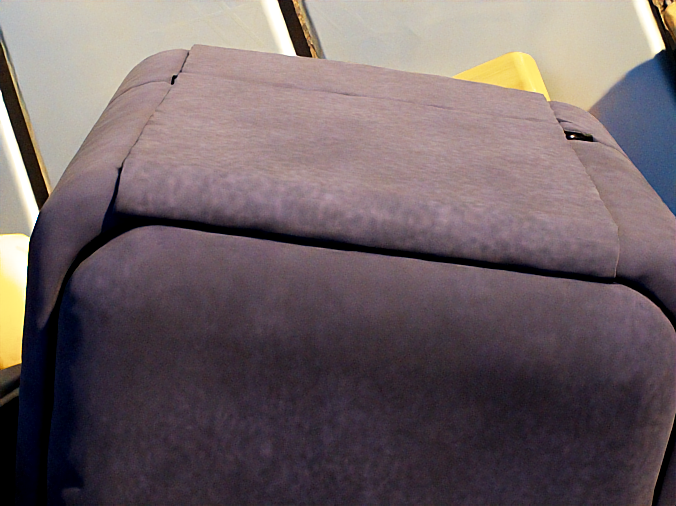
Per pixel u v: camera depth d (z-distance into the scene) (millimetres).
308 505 94
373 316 90
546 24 259
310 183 92
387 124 110
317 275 90
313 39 277
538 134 115
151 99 110
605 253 91
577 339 90
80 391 92
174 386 91
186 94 110
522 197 96
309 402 91
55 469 95
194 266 89
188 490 93
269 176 92
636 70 254
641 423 92
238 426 92
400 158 101
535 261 91
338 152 100
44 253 91
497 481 94
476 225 91
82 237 91
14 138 306
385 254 91
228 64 124
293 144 100
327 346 90
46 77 300
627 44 254
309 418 92
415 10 269
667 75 252
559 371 91
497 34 263
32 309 93
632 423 92
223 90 113
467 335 90
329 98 116
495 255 91
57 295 93
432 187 95
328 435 92
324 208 91
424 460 93
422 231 91
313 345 90
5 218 306
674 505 99
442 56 267
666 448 97
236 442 92
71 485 94
